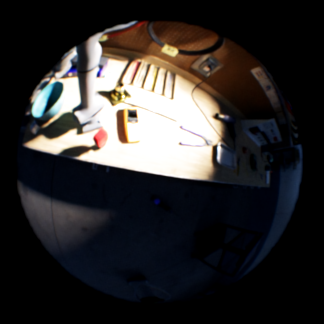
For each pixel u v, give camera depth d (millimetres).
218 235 1652
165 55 493
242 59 321
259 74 334
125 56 496
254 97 609
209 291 1659
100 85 435
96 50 89
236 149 828
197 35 276
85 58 94
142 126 508
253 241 949
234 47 247
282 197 1650
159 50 454
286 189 1566
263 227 1944
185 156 590
